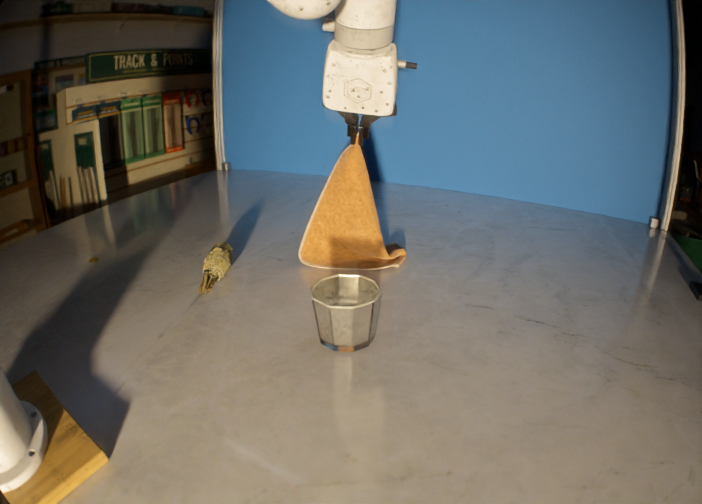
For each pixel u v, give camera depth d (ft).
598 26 2.536
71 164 4.329
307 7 1.068
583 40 2.654
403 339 1.486
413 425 1.068
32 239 2.452
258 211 3.023
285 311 1.664
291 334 1.505
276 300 1.750
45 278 1.819
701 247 3.016
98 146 3.881
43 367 1.109
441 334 1.514
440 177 3.698
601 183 3.034
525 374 1.259
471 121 3.381
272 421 1.068
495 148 3.373
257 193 3.556
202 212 3.019
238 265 2.089
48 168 4.743
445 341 1.469
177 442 0.938
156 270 2.000
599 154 2.958
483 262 2.156
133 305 1.634
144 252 2.236
